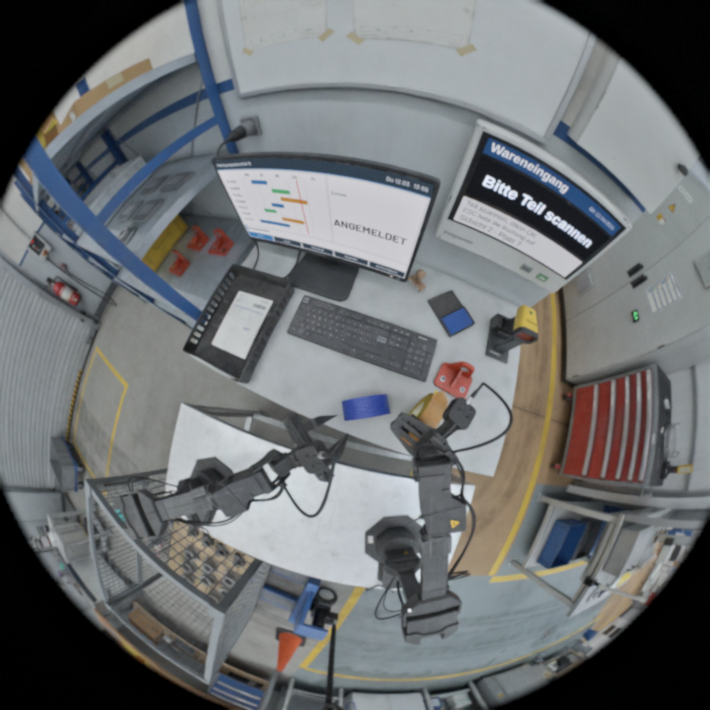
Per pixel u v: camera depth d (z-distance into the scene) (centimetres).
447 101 23.7
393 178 31.8
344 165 31.9
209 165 44.3
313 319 65.3
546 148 23.4
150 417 132.2
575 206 26.8
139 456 119.6
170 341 154.1
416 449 34.7
